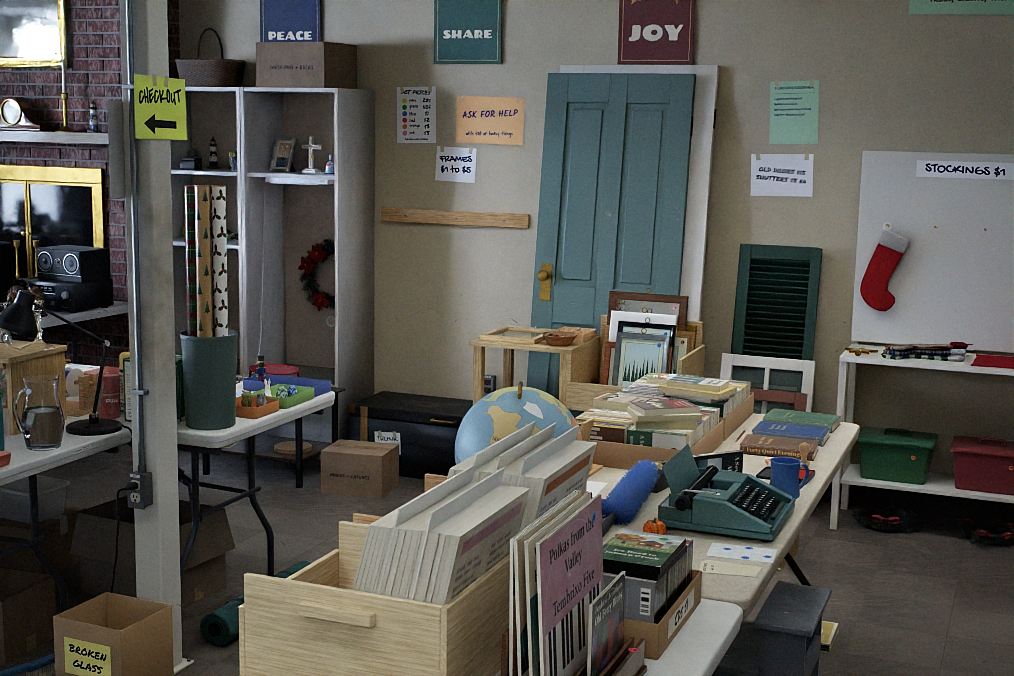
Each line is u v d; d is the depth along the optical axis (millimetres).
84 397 4329
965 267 5663
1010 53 5546
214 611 4341
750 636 4109
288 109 6875
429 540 2155
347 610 2201
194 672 4127
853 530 5700
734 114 6018
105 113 6974
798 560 5294
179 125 3945
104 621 4053
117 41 6873
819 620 4097
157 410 3964
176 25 7041
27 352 4093
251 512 5799
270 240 6870
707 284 6180
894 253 5722
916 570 5201
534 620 2121
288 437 6704
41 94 7105
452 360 6738
